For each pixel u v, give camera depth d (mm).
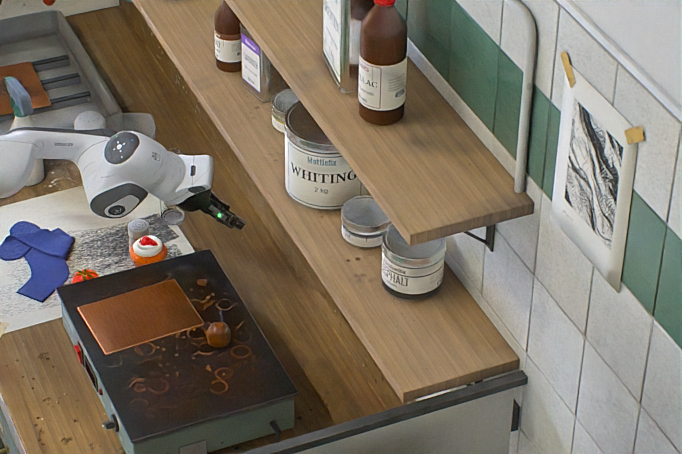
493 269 2898
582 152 2519
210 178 3457
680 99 2268
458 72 2845
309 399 3478
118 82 4335
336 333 3631
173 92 4305
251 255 3823
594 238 2545
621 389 2583
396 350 2891
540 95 2603
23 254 3803
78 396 3474
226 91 3470
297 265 3761
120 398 3318
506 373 2946
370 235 3074
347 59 2882
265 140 3344
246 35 3405
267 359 3409
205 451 3327
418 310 2970
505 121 2730
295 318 3665
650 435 2534
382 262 2990
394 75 2796
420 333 2925
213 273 3607
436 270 2964
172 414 3287
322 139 3103
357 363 3555
